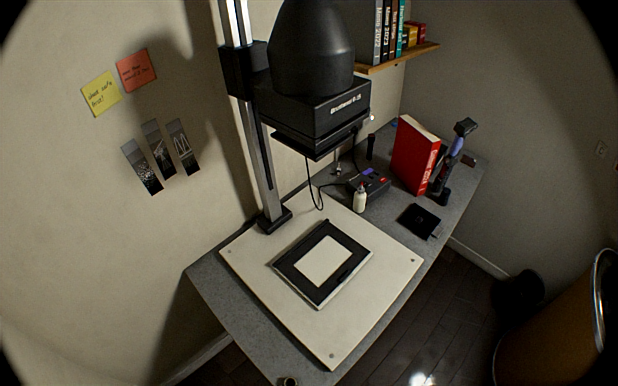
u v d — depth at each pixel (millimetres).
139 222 637
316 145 394
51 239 441
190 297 946
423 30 943
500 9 700
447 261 1636
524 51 732
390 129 1375
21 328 376
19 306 372
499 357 1046
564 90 657
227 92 587
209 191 777
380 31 670
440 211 951
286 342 666
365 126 1197
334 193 1059
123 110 473
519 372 807
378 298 716
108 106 438
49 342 484
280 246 871
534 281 1158
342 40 328
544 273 1133
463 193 1007
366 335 662
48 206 411
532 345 788
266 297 745
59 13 241
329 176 1133
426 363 1192
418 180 964
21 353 301
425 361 1201
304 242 862
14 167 305
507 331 1192
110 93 430
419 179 956
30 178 351
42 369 366
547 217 1008
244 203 920
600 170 626
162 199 663
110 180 523
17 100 257
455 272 1569
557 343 603
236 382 1203
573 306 590
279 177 990
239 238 904
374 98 1201
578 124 665
